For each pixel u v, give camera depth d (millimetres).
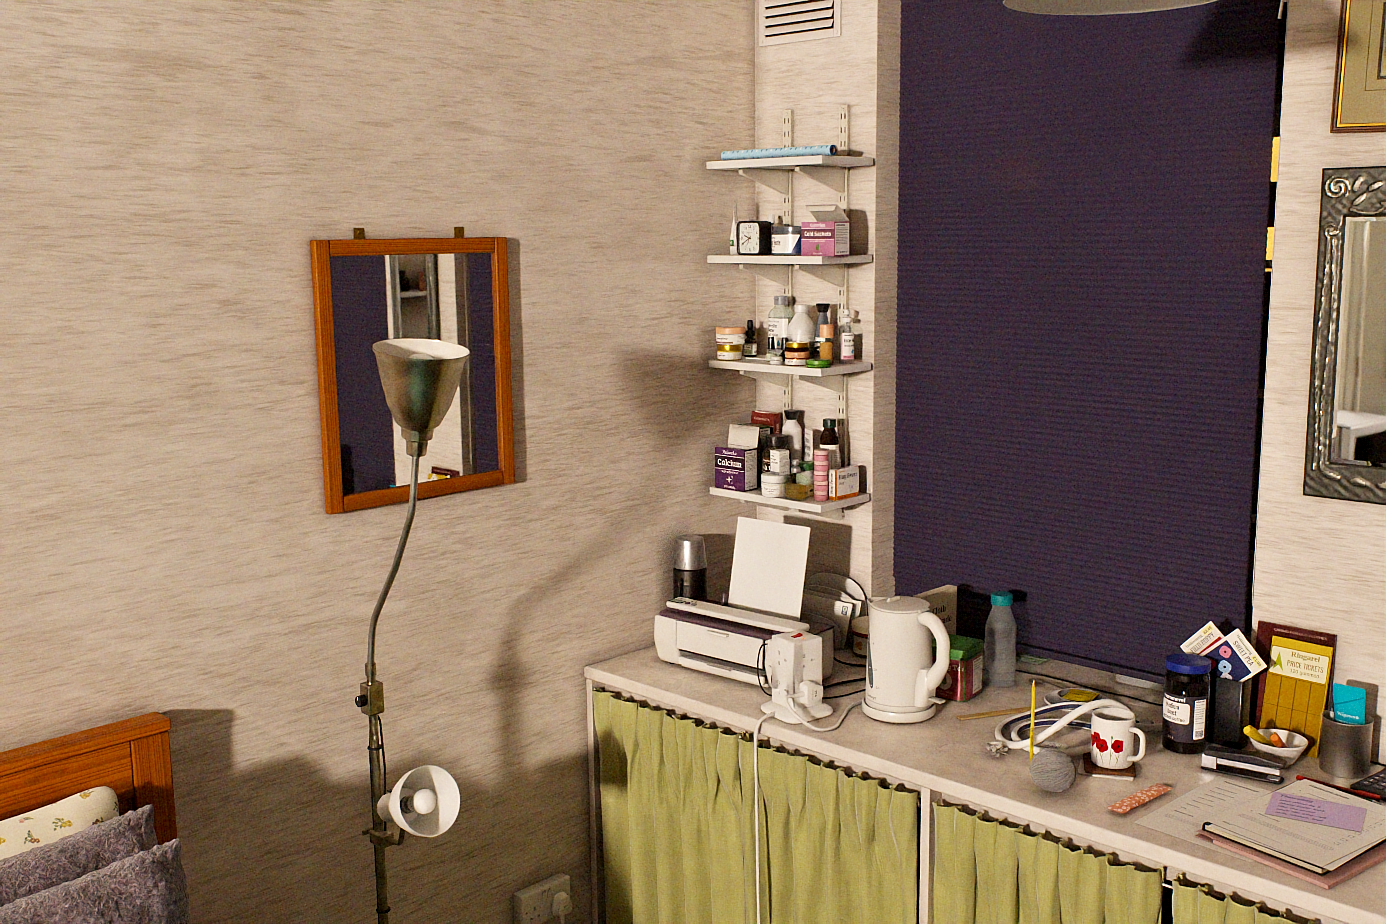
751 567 3281
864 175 3273
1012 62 3004
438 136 2808
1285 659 2697
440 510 2913
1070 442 3028
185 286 2459
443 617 2950
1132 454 2928
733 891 3024
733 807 2984
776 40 3399
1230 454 2785
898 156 3307
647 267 3269
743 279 3515
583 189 3100
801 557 3192
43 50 2244
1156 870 2340
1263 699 2741
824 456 3266
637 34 3165
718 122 3387
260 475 2605
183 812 2567
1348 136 2517
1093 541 3019
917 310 3259
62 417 2329
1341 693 2545
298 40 2563
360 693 2596
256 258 2551
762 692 3059
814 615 3401
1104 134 2879
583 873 3336
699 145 3349
